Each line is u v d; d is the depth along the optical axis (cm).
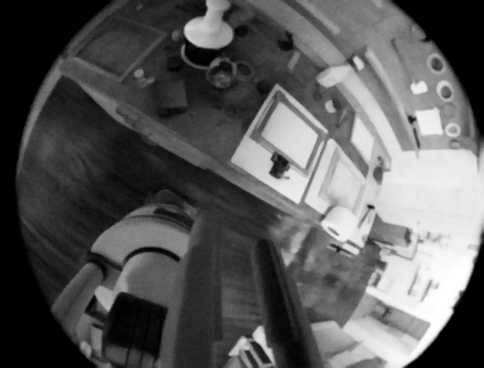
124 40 35.1
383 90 63.5
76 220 91.0
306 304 206.4
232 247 151.9
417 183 110.8
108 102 50.3
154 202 100.7
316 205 76.2
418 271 214.3
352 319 299.0
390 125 81.5
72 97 77.1
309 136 71.0
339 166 82.0
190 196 133.3
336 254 221.1
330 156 78.4
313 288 207.8
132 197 113.3
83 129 88.7
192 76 49.0
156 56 42.4
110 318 10.8
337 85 77.9
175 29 42.9
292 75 64.2
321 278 212.5
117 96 39.1
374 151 99.8
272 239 169.8
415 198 109.0
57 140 76.3
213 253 5.6
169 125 48.0
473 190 51.9
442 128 51.1
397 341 184.2
